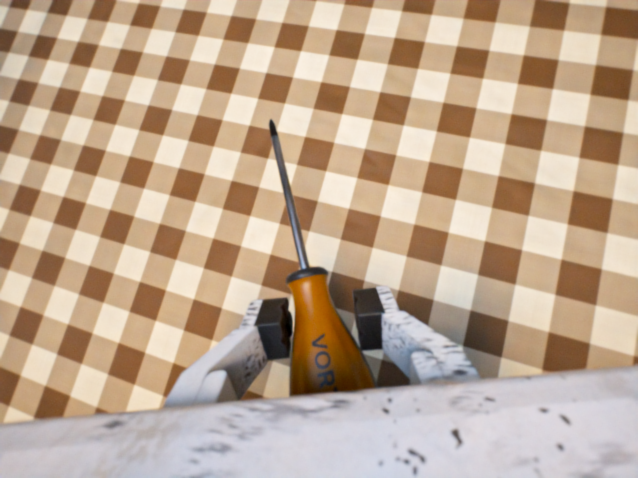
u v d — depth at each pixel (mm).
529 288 171
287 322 95
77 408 196
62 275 213
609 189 174
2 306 215
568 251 171
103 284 207
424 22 206
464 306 174
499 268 175
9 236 224
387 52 206
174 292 199
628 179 173
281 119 209
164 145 218
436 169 189
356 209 192
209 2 233
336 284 186
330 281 187
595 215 172
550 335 166
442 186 187
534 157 182
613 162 176
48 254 217
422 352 62
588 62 187
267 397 181
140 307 201
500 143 186
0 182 233
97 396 195
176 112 222
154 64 231
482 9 202
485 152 186
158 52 232
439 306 176
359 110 202
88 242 214
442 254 180
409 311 178
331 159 199
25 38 253
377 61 206
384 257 185
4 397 204
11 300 215
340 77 208
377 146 197
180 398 59
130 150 222
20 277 217
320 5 219
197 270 200
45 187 227
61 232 219
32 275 216
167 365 192
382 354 176
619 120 179
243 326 81
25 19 257
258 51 220
